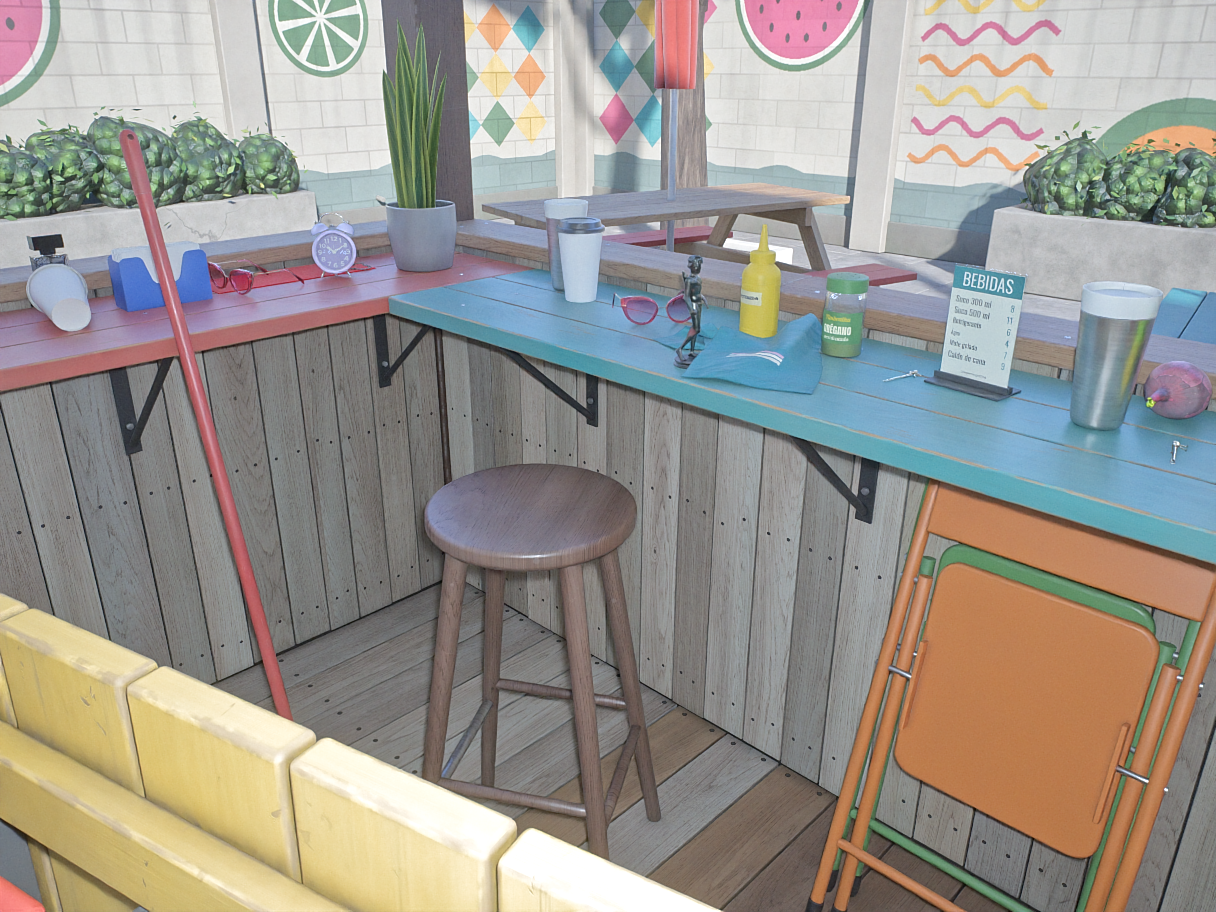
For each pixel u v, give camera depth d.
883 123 7.037
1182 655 1.270
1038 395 1.277
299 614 2.354
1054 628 1.347
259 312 1.698
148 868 0.410
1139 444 1.113
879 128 7.070
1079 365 1.142
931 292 6.109
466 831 0.335
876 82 6.989
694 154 6.383
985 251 6.838
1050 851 1.582
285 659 2.333
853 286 1.394
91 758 0.449
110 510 1.950
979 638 1.420
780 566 1.829
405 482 2.481
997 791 1.414
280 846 0.389
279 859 0.392
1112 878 1.310
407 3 2.140
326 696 2.197
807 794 1.905
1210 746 1.353
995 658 1.406
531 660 2.331
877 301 1.568
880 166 7.145
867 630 1.725
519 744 2.043
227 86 6.805
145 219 1.495
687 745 2.040
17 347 1.486
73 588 1.938
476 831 0.336
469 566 2.633
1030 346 1.358
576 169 9.393
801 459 1.724
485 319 1.653
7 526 1.815
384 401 2.365
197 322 1.631
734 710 2.031
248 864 0.395
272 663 1.659
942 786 1.471
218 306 1.739
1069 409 1.226
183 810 0.420
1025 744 1.383
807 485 1.731
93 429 1.882
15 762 0.452
